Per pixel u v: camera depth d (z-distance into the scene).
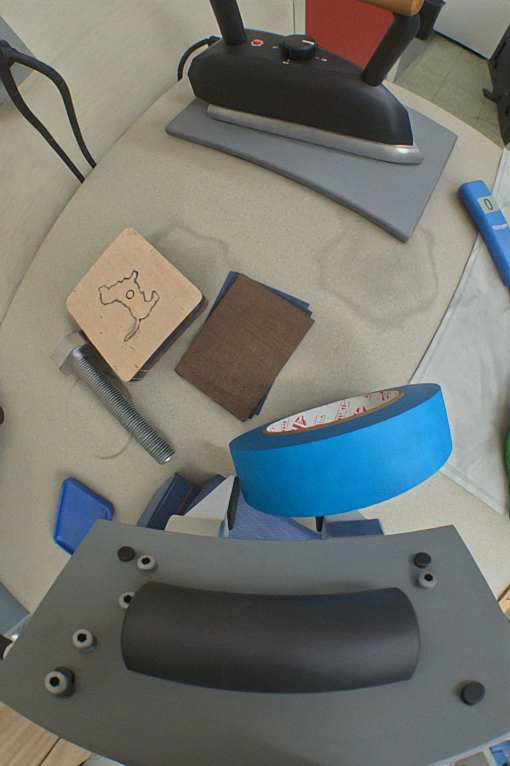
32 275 0.257
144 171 0.246
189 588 0.062
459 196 0.207
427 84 1.074
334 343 0.218
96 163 0.272
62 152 0.197
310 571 0.073
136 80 0.223
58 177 0.240
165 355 0.233
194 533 0.100
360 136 0.191
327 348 0.218
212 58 0.162
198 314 0.220
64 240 0.254
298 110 0.186
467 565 0.063
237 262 0.229
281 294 0.223
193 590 0.060
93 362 0.222
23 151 0.181
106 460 0.236
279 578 0.072
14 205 0.213
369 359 0.214
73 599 0.057
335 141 0.201
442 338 0.206
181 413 0.229
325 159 0.212
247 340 0.222
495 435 0.195
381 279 0.215
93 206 0.251
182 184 0.239
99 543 0.081
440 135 0.199
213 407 0.227
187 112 0.232
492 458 0.194
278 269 0.225
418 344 0.209
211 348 0.225
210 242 0.233
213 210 0.234
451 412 0.202
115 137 0.266
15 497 0.251
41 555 0.245
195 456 0.227
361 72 0.144
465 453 0.199
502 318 0.198
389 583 0.065
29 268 0.259
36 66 0.085
